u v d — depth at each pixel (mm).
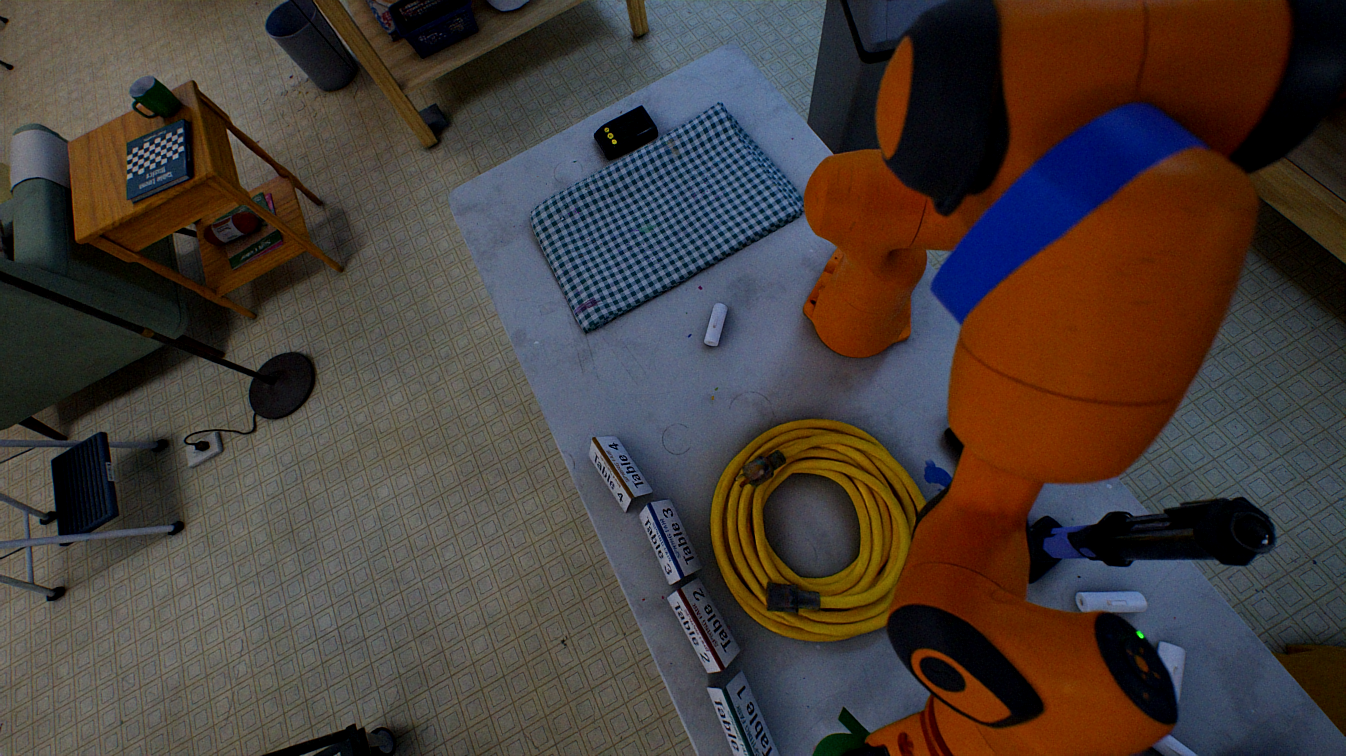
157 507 1839
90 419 2009
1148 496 1421
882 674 750
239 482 1827
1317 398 1442
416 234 2088
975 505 460
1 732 1649
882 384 889
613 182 1076
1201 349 245
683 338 970
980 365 295
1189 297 230
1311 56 243
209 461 1872
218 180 1570
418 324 1942
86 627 1727
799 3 2215
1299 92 248
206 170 1534
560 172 1144
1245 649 701
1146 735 345
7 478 1971
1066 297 248
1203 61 249
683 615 783
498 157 2163
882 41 1245
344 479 1774
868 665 756
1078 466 281
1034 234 255
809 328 941
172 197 1539
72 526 1600
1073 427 269
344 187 2230
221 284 1907
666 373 951
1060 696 367
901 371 892
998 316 279
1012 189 258
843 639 771
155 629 1691
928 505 514
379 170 2234
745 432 894
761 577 787
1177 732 682
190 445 1882
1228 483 1404
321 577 1671
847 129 1504
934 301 925
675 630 807
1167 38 250
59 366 1701
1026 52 263
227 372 1992
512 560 1604
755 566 793
